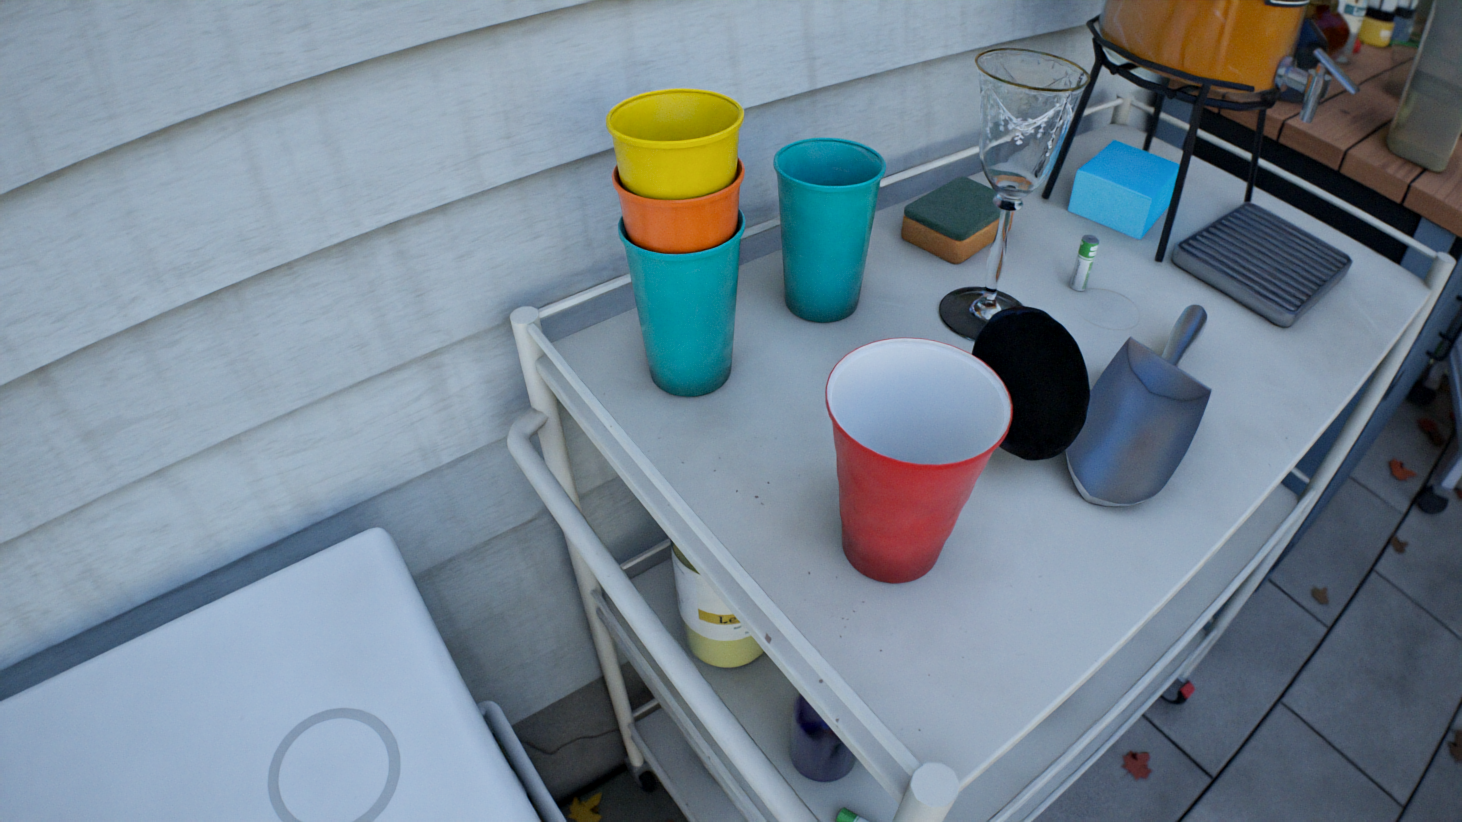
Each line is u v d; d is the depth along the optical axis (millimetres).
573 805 1148
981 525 485
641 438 546
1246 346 610
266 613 519
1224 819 1074
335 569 550
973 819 655
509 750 580
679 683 469
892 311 647
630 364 603
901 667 415
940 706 397
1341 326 630
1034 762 691
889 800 673
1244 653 1297
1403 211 798
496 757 453
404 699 475
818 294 616
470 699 487
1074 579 452
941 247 696
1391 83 1037
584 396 531
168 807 405
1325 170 868
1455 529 1457
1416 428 1701
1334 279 656
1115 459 519
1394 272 698
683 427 553
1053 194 794
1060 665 411
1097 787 1141
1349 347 608
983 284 675
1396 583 1372
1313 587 1388
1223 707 1223
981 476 515
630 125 489
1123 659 766
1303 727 1174
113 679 468
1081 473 505
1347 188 851
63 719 440
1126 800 1120
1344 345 610
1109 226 746
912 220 708
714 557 472
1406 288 677
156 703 458
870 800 674
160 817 400
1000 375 486
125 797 406
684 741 1037
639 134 498
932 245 703
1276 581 1407
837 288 612
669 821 1133
